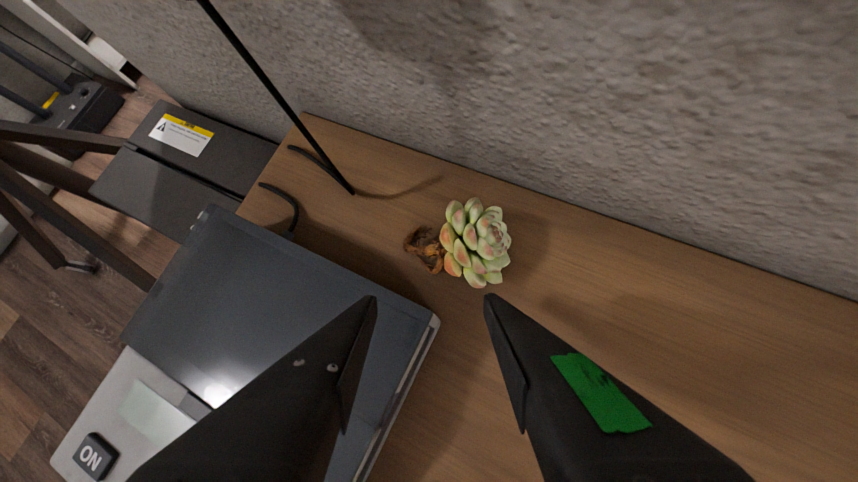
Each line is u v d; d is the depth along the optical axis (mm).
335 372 94
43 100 1672
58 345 1306
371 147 300
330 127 315
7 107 1579
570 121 182
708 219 202
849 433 187
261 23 232
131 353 227
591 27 133
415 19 169
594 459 64
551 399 80
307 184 300
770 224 183
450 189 274
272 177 309
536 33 146
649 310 222
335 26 201
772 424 193
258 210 301
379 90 239
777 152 144
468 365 231
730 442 194
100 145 1017
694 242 229
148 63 417
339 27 200
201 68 353
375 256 268
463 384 228
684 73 132
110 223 1451
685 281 224
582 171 216
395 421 228
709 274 223
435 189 277
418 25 172
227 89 373
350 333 115
